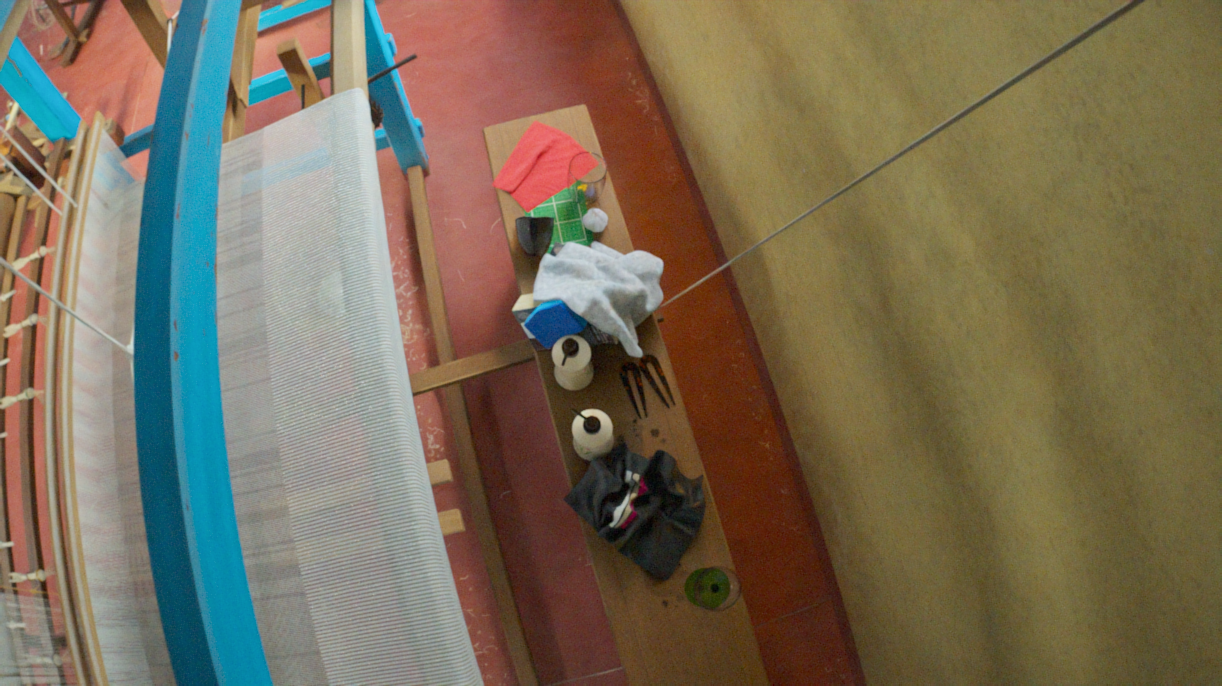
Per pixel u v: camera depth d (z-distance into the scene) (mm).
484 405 1853
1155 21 384
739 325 1951
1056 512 699
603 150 2161
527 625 1638
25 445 982
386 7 2426
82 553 749
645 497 1224
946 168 805
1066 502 677
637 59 2300
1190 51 356
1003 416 799
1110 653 579
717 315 1961
